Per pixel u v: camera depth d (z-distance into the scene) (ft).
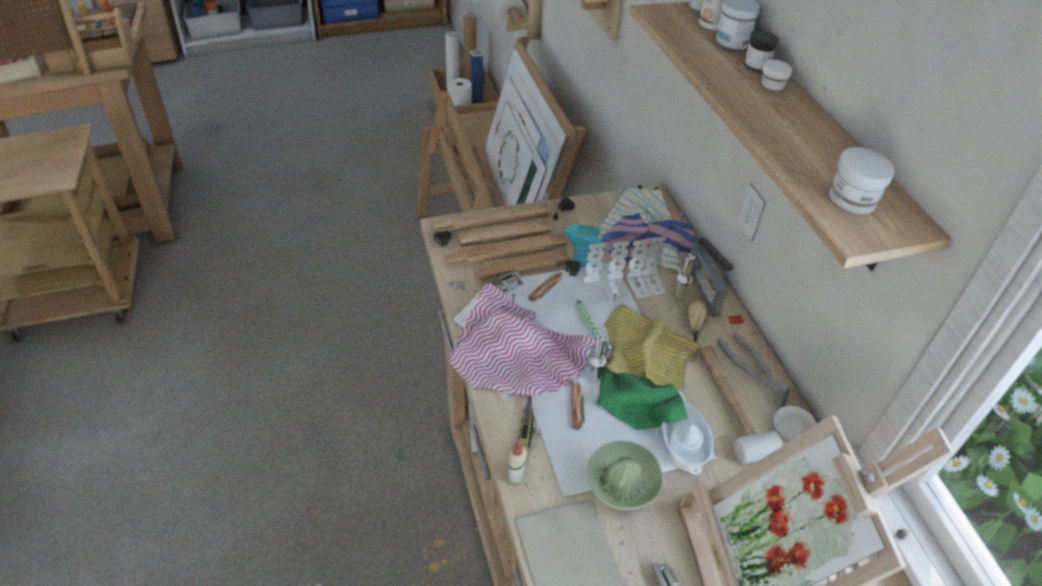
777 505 3.884
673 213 6.431
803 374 5.037
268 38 14.252
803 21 4.332
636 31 6.685
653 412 4.881
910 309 3.893
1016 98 2.977
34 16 7.535
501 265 5.780
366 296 9.610
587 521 4.338
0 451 7.634
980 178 3.265
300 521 7.354
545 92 8.257
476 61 11.623
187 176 11.241
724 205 5.720
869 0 3.744
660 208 6.400
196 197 10.886
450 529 7.395
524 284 5.721
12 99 8.042
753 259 5.439
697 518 4.344
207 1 13.560
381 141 12.075
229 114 12.509
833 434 3.814
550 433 4.780
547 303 5.591
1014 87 2.975
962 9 3.159
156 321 9.124
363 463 7.878
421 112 12.737
